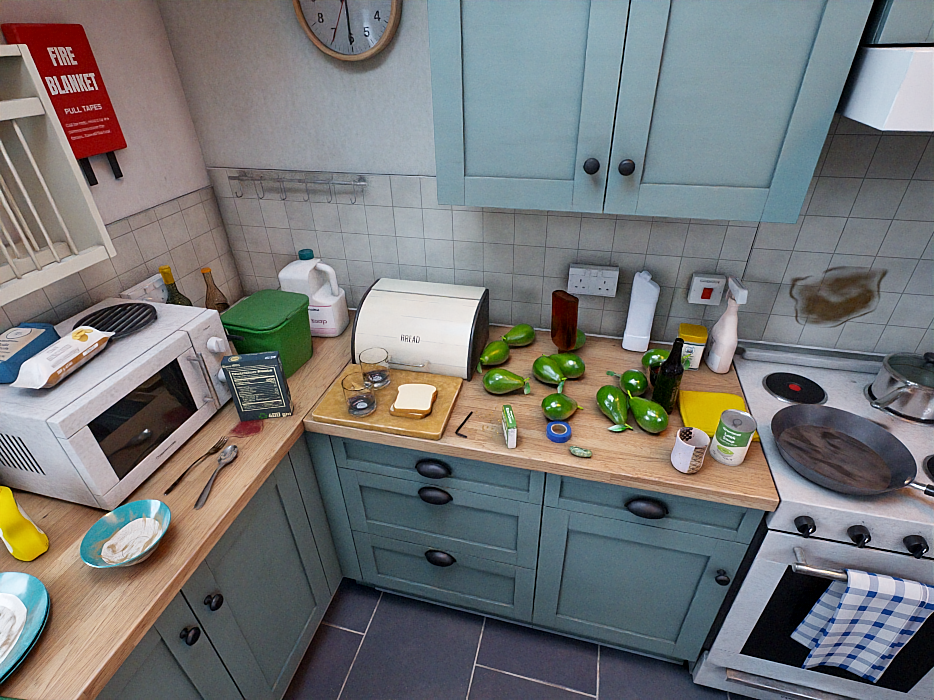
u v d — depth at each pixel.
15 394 0.998
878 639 1.107
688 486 1.105
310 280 1.578
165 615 0.961
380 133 1.483
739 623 1.313
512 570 1.479
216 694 1.143
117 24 1.338
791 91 0.929
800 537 1.105
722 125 0.986
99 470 1.019
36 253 1.085
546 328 1.685
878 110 0.826
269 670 1.370
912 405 1.249
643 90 0.982
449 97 1.080
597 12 0.934
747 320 1.493
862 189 1.241
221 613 1.126
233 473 1.165
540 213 1.480
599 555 1.353
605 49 0.962
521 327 1.567
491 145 1.119
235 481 1.144
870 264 1.327
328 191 1.619
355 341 1.503
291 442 1.287
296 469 1.368
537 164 1.115
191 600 1.027
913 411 1.253
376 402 1.343
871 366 1.430
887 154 1.190
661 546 1.261
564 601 1.509
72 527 1.045
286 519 1.363
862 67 0.896
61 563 0.974
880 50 0.843
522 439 1.239
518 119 1.075
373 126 1.477
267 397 1.293
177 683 1.027
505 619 1.751
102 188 1.351
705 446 1.079
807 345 1.487
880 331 1.412
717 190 1.043
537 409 1.336
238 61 1.476
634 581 1.374
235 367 1.230
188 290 1.675
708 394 1.332
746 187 1.032
